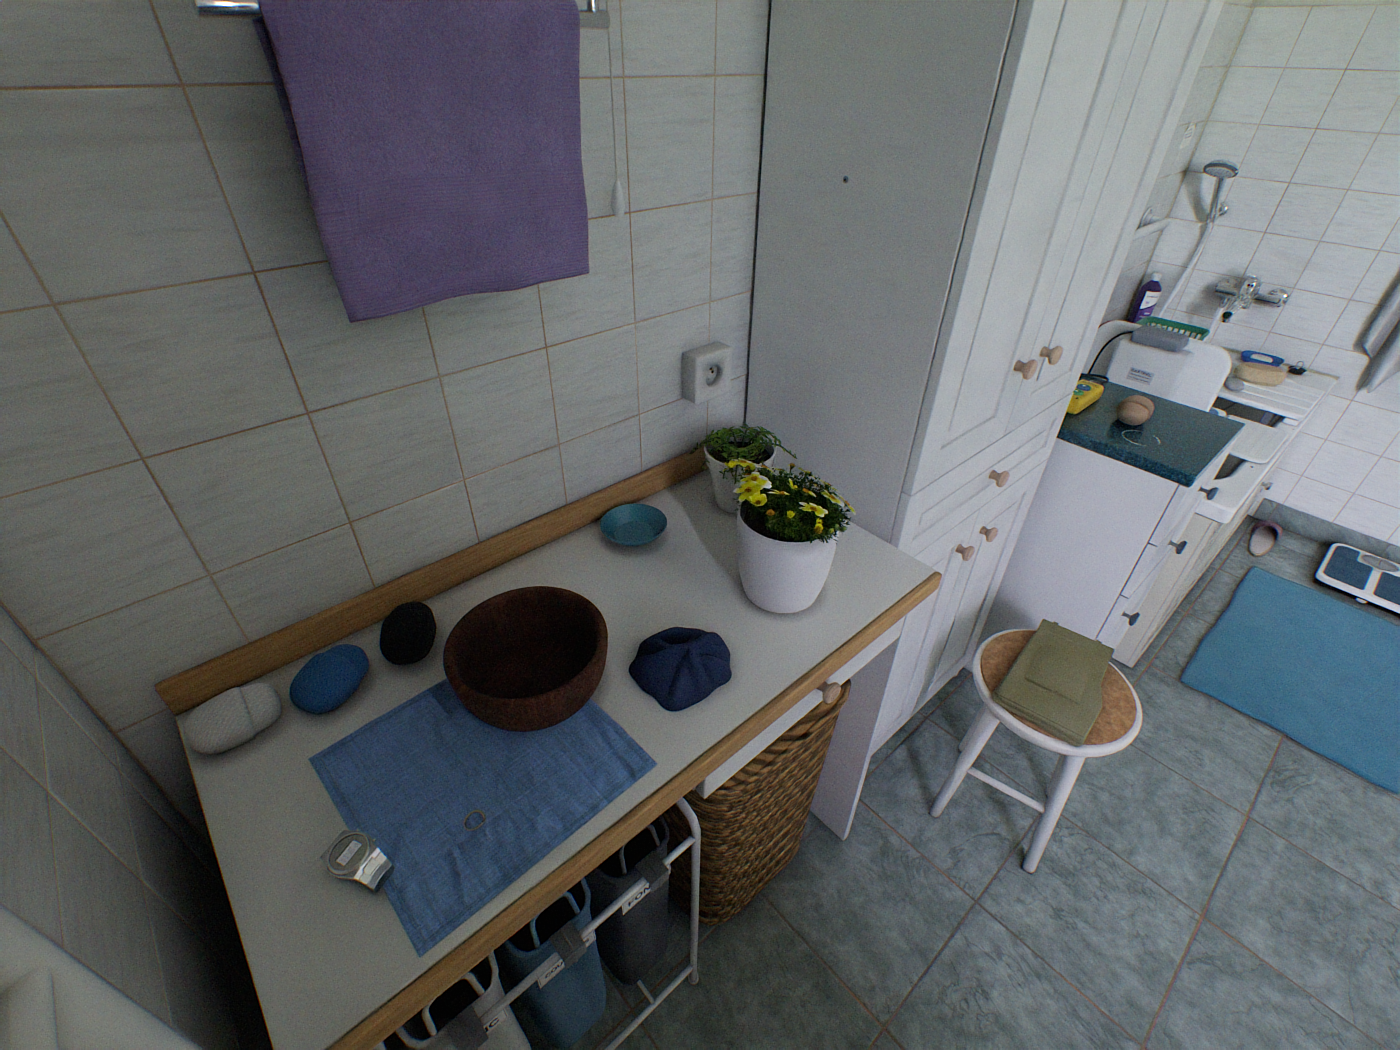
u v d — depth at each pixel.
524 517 0.997
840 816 1.453
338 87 0.521
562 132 0.660
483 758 0.724
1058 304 1.067
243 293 0.634
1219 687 1.845
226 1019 0.638
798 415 1.130
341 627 0.856
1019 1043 1.189
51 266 0.539
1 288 0.526
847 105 0.845
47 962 0.244
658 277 0.962
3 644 0.577
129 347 0.595
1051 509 1.517
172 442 0.650
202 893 0.759
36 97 0.493
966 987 1.259
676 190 0.914
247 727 0.717
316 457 0.750
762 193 1.002
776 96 0.918
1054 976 1.276
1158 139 1.039
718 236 1.003
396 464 0.819
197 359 0.634
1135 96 0.920
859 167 0.866
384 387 0.766
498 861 0.634
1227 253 2.302
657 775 0.712
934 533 1.165
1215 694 1.826
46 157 0.510
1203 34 0.969
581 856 0.640
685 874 1.242
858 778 1.343
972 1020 1.216
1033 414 1.234
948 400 0.949
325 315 0.691
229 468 0.695
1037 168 0.821
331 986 0.549
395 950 0.572
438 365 0.798
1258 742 1.717
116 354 0.592
